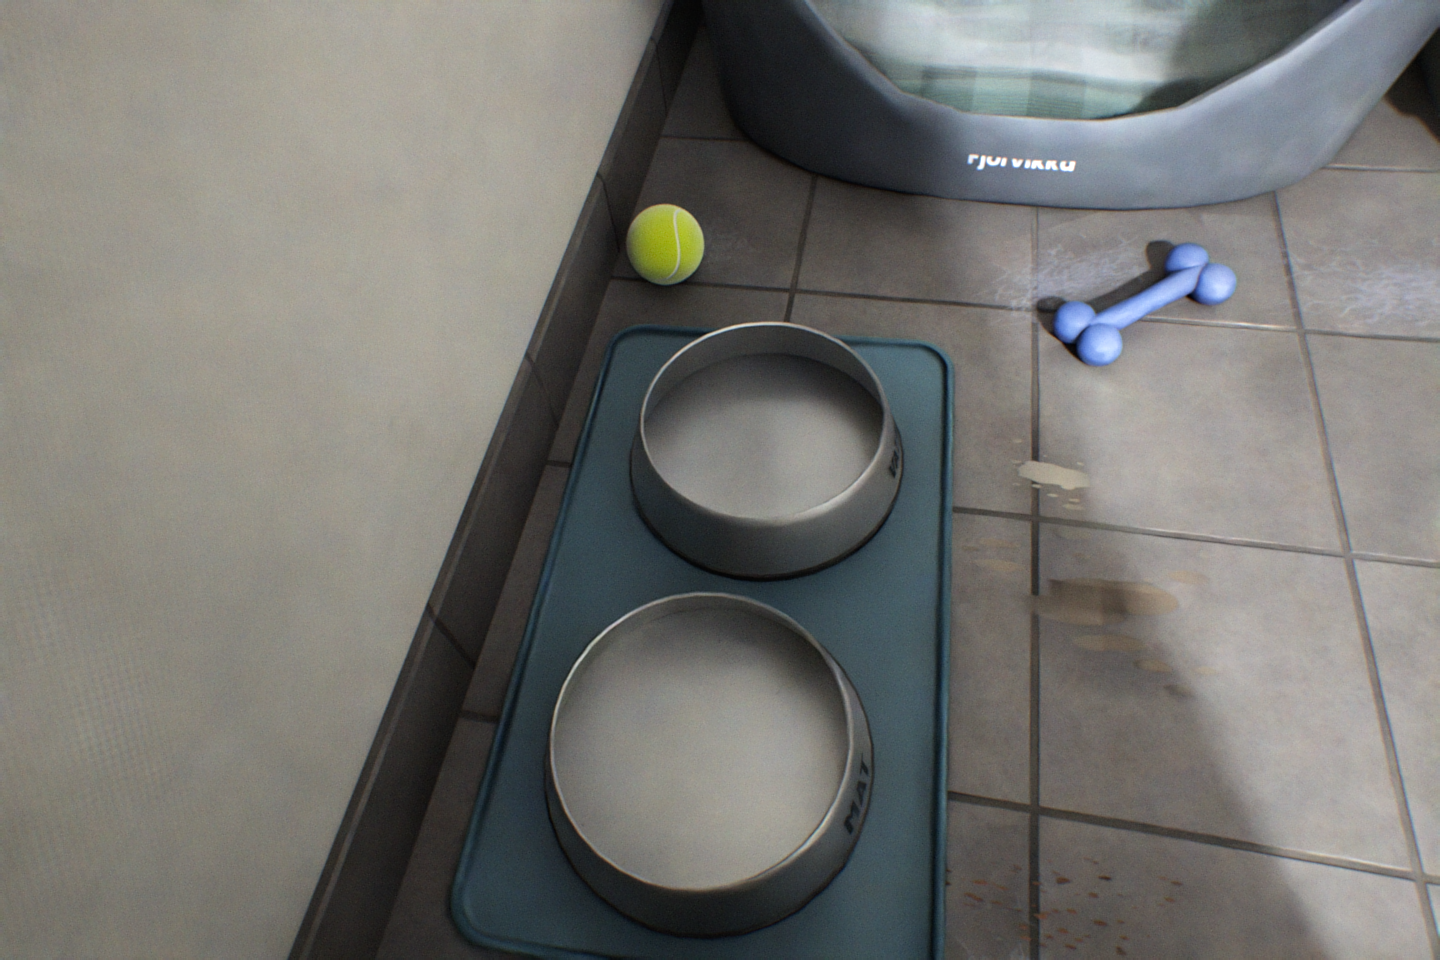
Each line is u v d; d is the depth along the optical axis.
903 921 0.489
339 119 0.402
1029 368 0.694
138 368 0.309
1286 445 0.636
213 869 0.376
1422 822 0.498
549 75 0.626
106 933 0.325
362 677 0.474
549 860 0.523
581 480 0.668
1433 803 0.503
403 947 0.508
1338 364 0.671
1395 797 0.506
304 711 0.427
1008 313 0.726
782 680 0.562
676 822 0.521
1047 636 0.575
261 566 0.384
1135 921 0.483
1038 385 0.684
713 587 0.611
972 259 0.763
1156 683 0.552
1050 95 0.740
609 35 0.737
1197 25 0.802
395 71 0.441
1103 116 0.738
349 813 0.472
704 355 0.686
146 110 0.301
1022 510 0.626
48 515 0.282
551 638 0.600
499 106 0.556
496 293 0.583
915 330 0.725
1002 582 0.598
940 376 0.692
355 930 0.481
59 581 0.288
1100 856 0.502
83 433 0.291
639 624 0.585
